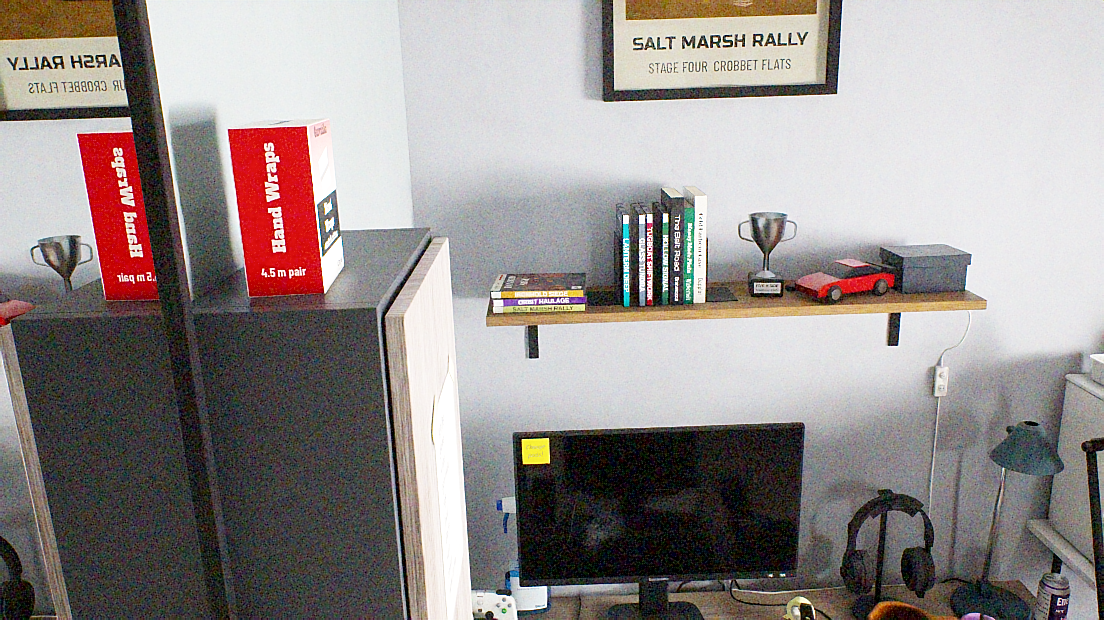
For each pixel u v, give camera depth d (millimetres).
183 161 612
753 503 1638
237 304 601
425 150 1650
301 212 604
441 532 738
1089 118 1654
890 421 1817
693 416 1807
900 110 1644
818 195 1686
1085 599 1942
